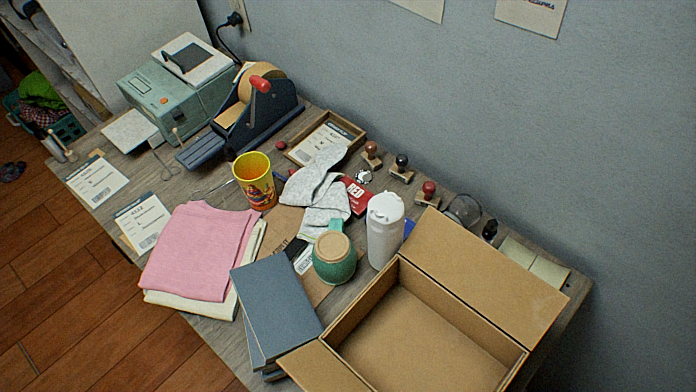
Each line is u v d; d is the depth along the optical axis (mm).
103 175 1153
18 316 1907
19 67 2806
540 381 1420
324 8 979
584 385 1243
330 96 1198
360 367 837
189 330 1818
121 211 1084
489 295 762
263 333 772
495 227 842
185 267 961
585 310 1022
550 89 715
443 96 896
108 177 1148
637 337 956
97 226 2140
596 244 864
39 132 1100
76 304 1919
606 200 779
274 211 1049
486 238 867
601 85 652
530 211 936
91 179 1148
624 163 708
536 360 826
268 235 1014
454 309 815
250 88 1083
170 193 1106
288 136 1185
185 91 1138
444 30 788
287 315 796
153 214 1072
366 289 810
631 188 729
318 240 888
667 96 598
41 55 1899
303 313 802
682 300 805
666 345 909
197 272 948
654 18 550
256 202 1027
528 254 945
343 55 1041
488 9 701
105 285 1960
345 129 1168
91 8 1103
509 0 665
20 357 1805
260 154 995
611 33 596
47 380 1745
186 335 1807
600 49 620
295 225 1023
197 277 941
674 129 619
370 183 1080
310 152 1131
